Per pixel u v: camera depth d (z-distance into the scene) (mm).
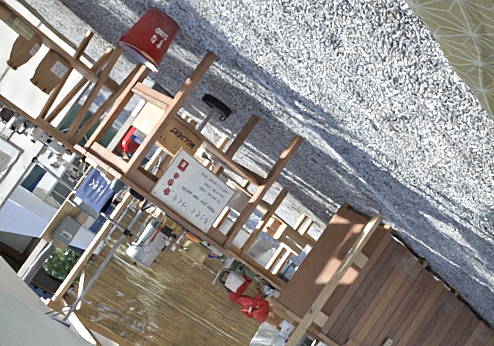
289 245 7799
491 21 376
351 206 5989
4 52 6164
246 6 3186
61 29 7407
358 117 3616
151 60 4131
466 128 2824
